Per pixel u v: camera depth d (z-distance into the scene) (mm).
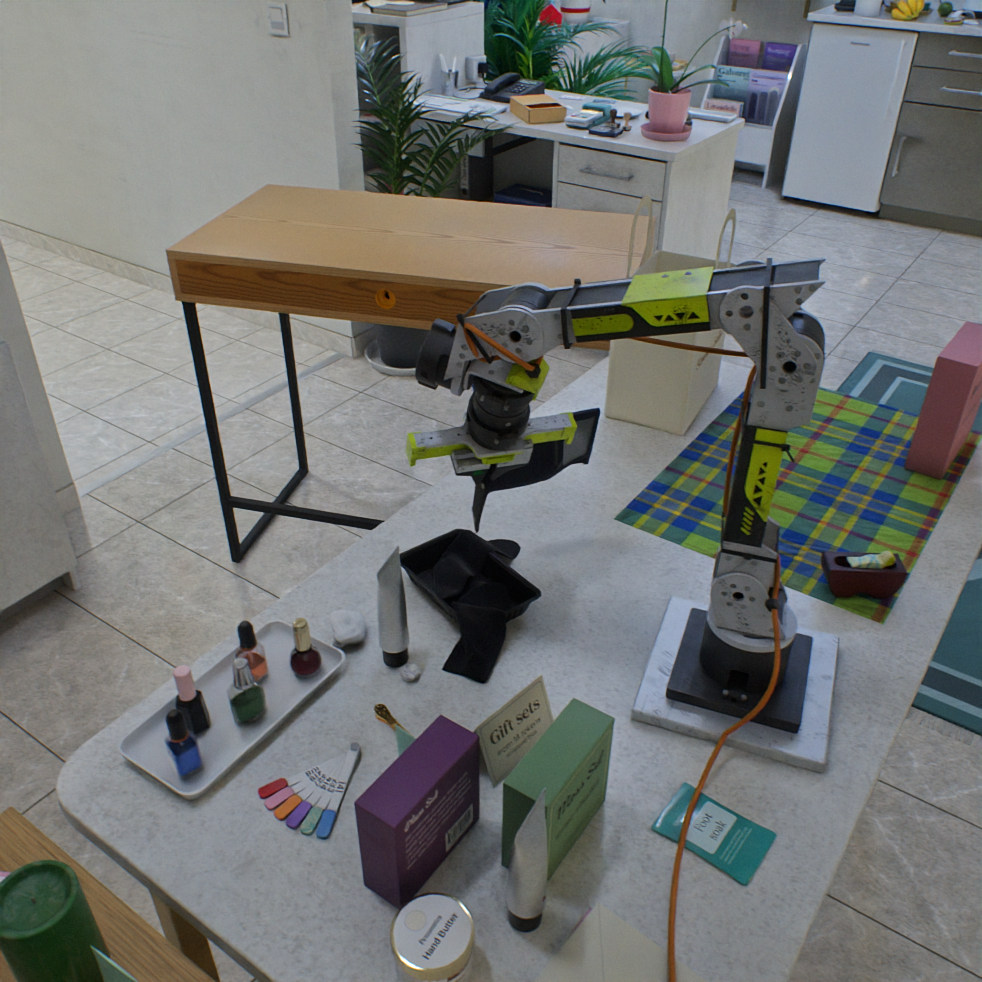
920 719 1997
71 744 1936
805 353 798
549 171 3765
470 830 902
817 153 4690
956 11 4251
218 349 3464
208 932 827
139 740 986
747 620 972
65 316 3706
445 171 2937
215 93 3201
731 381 1666
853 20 4307
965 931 1604
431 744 837
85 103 3647
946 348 1343
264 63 3007
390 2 3524
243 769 961
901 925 1613
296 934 815
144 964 803
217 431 2213
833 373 3317
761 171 5387
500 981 782
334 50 2855
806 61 4525
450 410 3092
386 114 2772
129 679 2088
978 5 4251
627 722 1014
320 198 2226
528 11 3719
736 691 1011
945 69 4217
